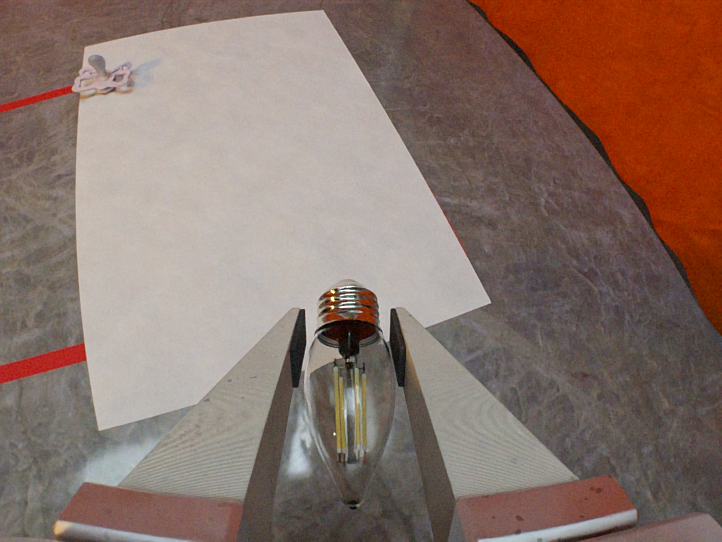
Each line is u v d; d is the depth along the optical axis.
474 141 0.401
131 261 0.277
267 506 0.082
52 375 0.227
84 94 0.347
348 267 0.307
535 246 0.350
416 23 0.498
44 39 0.381
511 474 0.070
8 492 0.187
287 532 0.214
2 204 0.276
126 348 0.247
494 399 0.096
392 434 0.254
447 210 0.351
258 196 0.323
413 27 0.491
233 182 0.326
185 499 0.058
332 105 0.389
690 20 0.300
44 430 0.210
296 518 0.219
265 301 0.282
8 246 0.261
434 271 0.318
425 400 0.096
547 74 0.479
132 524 0.051
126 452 0.217
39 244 0.268
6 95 0.332
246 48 0.414
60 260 0.266
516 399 0.279
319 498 0.227
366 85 0.413
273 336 0.131
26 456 0.199
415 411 0.109
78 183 0.299
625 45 0.369
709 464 0.273
